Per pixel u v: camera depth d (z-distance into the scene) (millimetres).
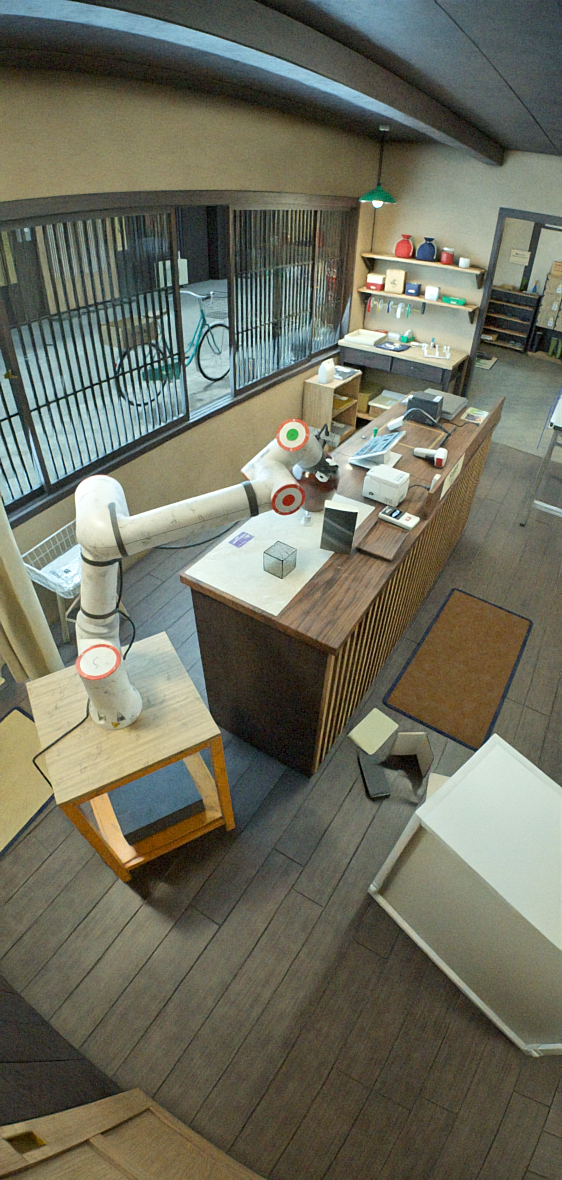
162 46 1205
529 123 1990
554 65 1104
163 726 1313
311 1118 1108
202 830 1667
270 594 1517
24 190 1494
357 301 4112
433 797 1160
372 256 3766
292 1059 1234
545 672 2428
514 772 1210
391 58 1303
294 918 1567
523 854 1047
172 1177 702
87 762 1217
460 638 2589
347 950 1489
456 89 1595
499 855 1047
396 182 3485
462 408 2737
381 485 1886
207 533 3224
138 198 1914
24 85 1273
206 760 2021
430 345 4157
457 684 2358
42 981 1345
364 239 3767
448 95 1717
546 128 2031
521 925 993
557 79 1231
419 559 2143
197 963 1440
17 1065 808
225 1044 1259
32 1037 1032
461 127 2182
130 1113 901
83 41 1075
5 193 1442
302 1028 1304
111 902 1568
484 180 3162
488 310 7281
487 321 7454
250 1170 983
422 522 1848
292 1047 1268
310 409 4003
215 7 805
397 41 1125
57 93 1383
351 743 2108
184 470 3044
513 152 2939
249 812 1859
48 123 1424
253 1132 1073
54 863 1652
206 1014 1323
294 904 1603
